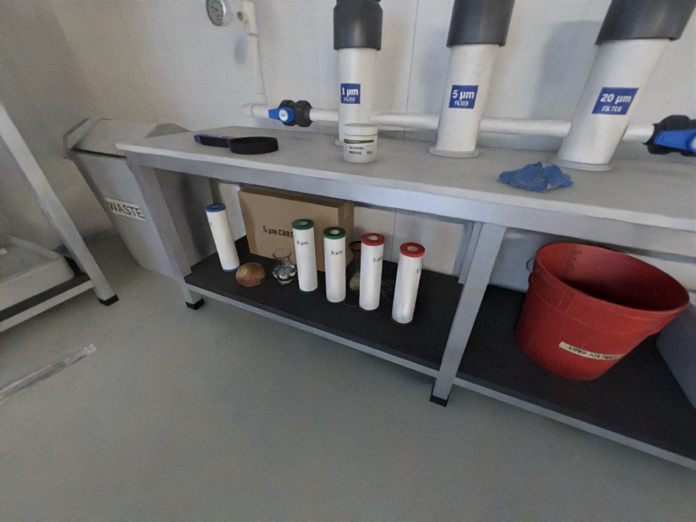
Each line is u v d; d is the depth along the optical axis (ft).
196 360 2.990
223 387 2.729
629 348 1.997
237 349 3.122
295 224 2.750
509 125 2.094
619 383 2.239
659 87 2.102
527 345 2.428
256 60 2.928
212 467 2.160
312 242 2.850
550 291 2.068
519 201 1.469
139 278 4.220
